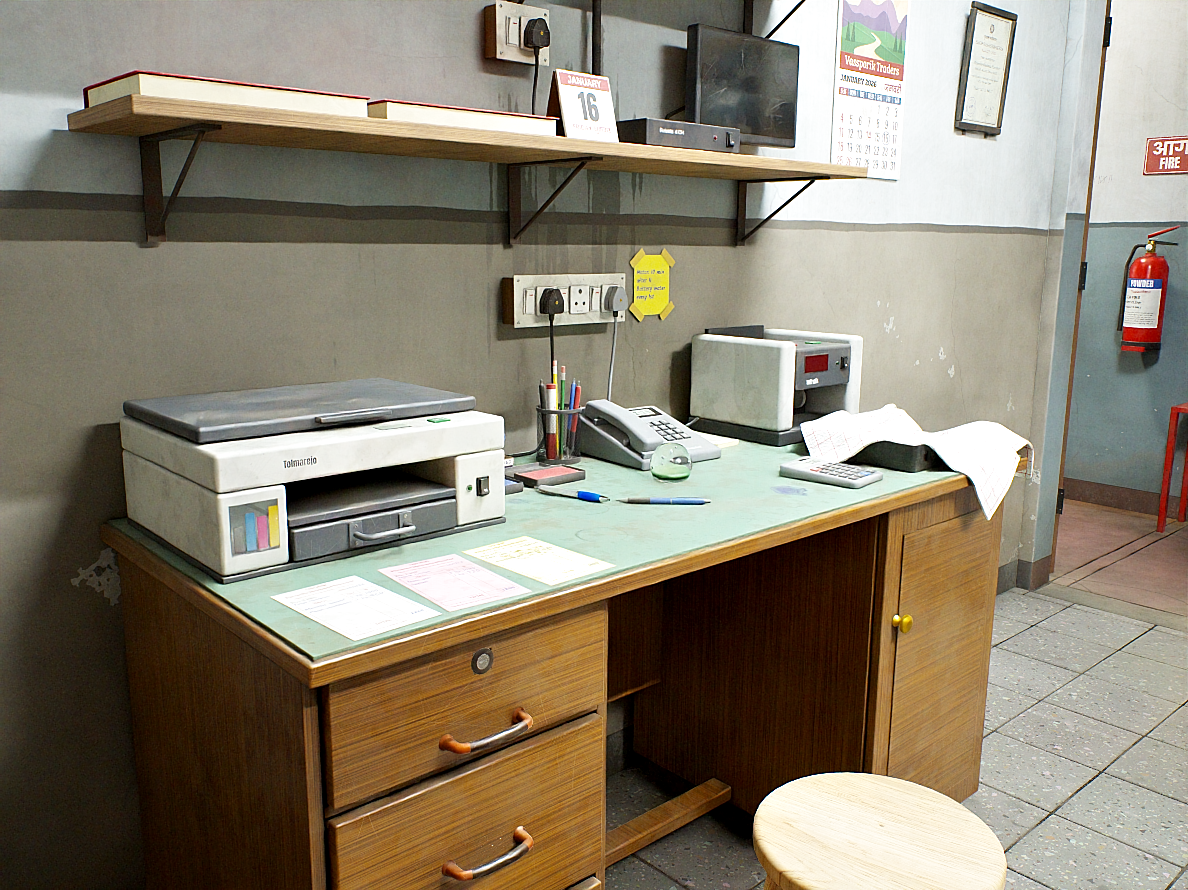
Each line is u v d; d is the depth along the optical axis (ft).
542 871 4.002
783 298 7.693
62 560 4.504
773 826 3.989
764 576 6.030
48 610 4.496
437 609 3.482
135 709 4.644
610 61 6.197
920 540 5.590
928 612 5.776
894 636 5.575
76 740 4.662
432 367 5.663
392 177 5.318
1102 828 6.590
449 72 5.454
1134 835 6.513
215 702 3.828
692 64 6.297
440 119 4.604
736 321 7.361
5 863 4.534
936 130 8.775
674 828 6.104
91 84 4.296
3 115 4.098
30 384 4.310
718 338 6.599
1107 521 13.980
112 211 4.426
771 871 3.779
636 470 5.646
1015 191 9.895
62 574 4.513
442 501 4.310
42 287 4.286
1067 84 10.173
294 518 3.866
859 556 5.505
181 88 3.823
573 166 5.916
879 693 5.558
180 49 4.515
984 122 9.231
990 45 9.012
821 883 3.633
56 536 4.472
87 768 4.715
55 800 4.639
